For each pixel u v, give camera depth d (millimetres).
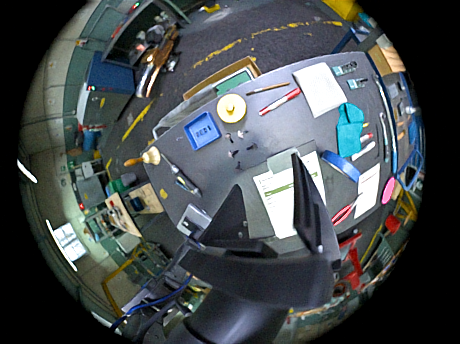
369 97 148
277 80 276
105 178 2692
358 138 197
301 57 772
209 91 396
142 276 2358
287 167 313
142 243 3116
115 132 2071
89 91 739
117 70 1091
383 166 156
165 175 487
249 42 908
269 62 914
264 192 354
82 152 2361
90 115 1099
